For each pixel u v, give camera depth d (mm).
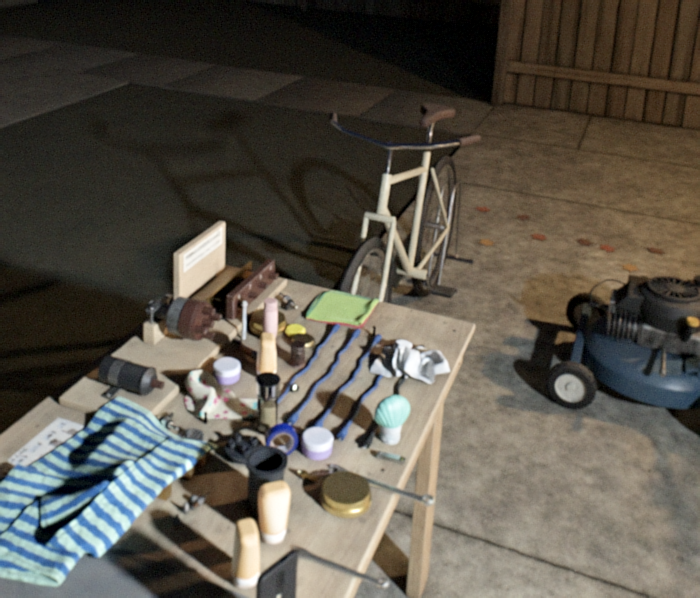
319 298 2246
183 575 1350
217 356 1970
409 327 2134
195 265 2199
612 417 3115
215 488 1549
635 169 5889
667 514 2646
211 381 1844
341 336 2079
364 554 1413
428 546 2308
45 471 1569
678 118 6968
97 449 1590
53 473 1564
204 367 1925
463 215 4944
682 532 2576
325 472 1602
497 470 2807
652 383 3063
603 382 3196
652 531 2574
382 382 1896
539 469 2821
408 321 2163
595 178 5671
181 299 1965
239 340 1999
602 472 2820
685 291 3198
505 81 7467
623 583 2378
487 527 2558
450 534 2525
